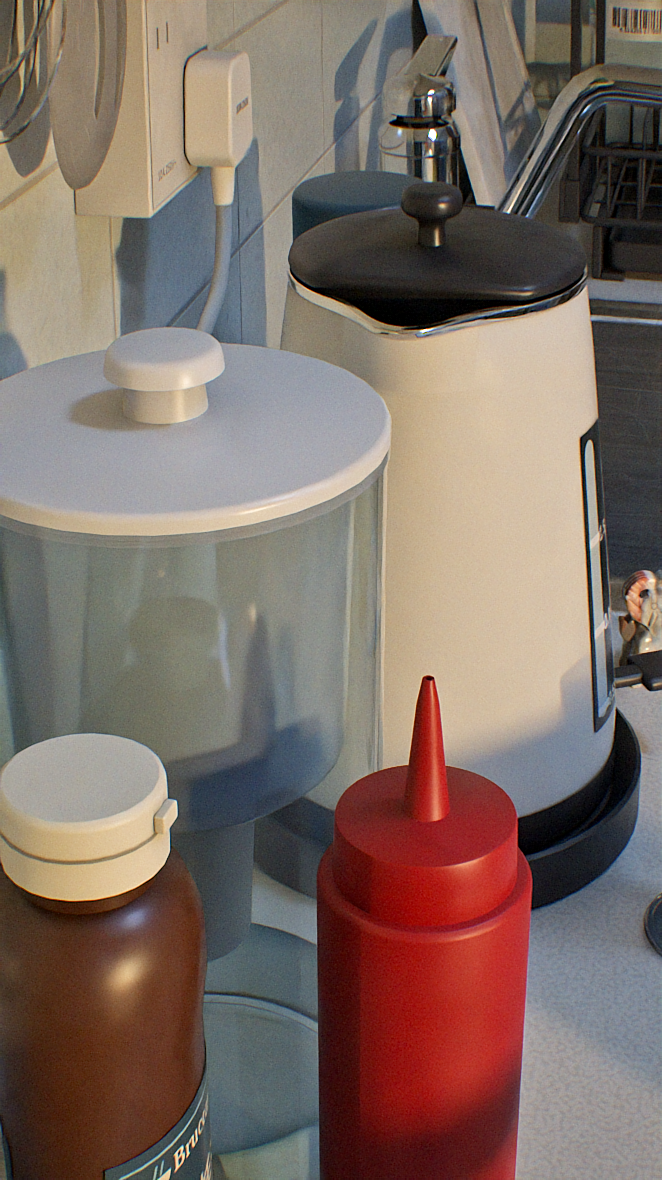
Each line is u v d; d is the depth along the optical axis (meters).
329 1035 0.486
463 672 0.731
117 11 0.662
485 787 0.486
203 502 0.478
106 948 0.424
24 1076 0.429
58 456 0.504
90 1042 0.424
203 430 0.514
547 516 0.728
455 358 0.693
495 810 0.476
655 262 1.471
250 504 0.478
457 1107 0.478
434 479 0.708
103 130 0.670
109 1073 0.428
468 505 0.713
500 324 0.698
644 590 0.910
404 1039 0.469
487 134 1.517
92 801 0.425
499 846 0.463
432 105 1.135
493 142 1.533
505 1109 0.490
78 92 0.649
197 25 0.790
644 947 0.737
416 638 0.727
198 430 0.514
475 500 0.713
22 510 0.482
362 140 1.294
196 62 0.775
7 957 0.428
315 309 0.718
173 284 0.896
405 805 0.473
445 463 0.707
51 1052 0.425
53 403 0.537
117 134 0.741
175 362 0.509
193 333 0.529
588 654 0.761
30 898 0.432
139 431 0.514
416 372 0.690
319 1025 0.494
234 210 0.991
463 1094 0.477
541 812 0.760
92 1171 0.436
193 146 0.782
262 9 1.014
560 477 0.728
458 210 0.719
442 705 0.735
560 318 0.714
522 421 0.711
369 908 0.465
